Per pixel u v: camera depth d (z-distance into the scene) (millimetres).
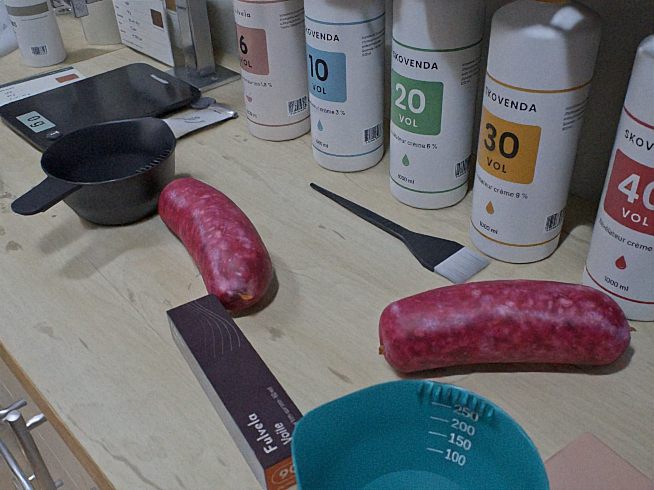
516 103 497
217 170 732
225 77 920
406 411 406
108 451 441
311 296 558
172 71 945
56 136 768
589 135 626
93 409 470
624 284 503
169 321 507
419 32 554
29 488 903
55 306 561
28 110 835
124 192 613
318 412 383
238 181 712
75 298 568
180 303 557
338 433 392
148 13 945
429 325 455
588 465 404
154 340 523
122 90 873
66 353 516
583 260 581
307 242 619
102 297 568
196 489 416
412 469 415
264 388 440
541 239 565
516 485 371
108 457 437
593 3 569
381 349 477
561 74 477
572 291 463
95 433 453
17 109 839
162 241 629
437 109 588
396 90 603
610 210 489
